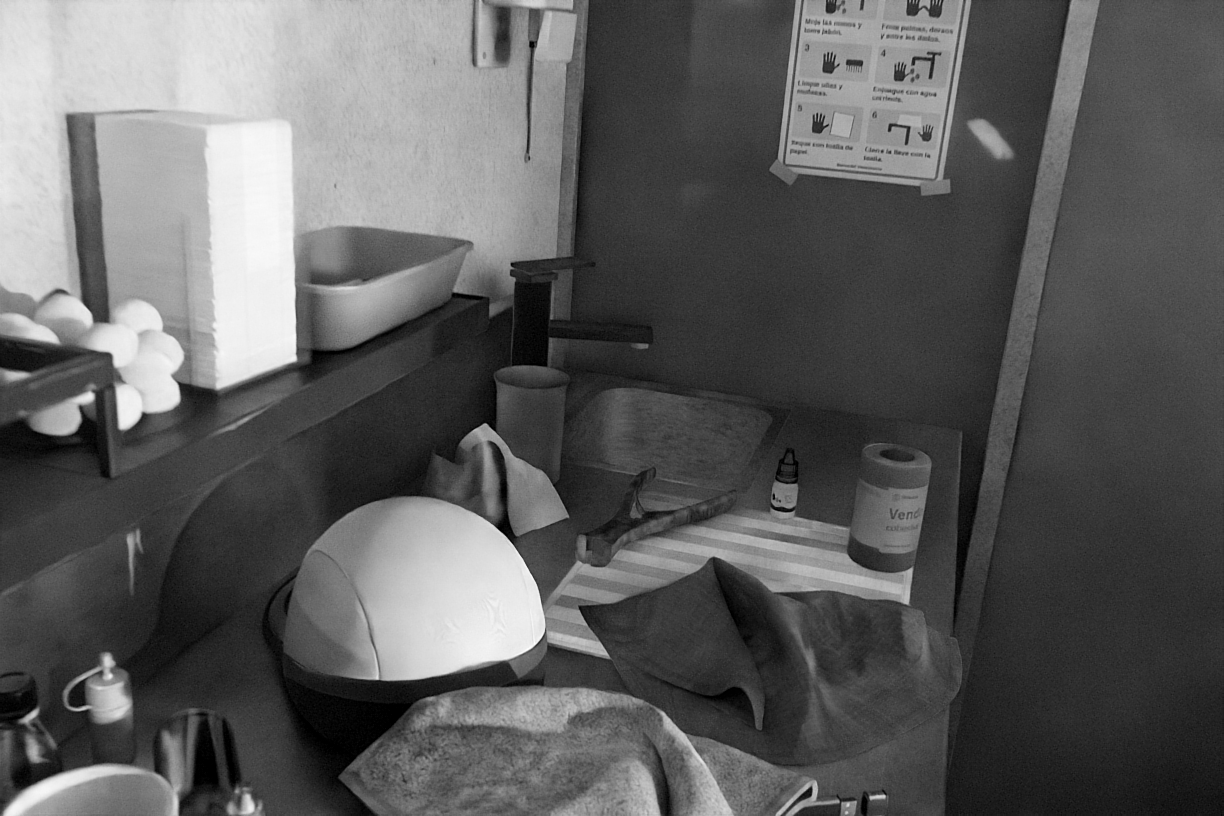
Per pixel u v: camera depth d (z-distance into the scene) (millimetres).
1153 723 1466
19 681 566
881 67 1333
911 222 1375
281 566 913
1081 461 1397
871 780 717
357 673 680
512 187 1322
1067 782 1525
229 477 824
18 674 572
